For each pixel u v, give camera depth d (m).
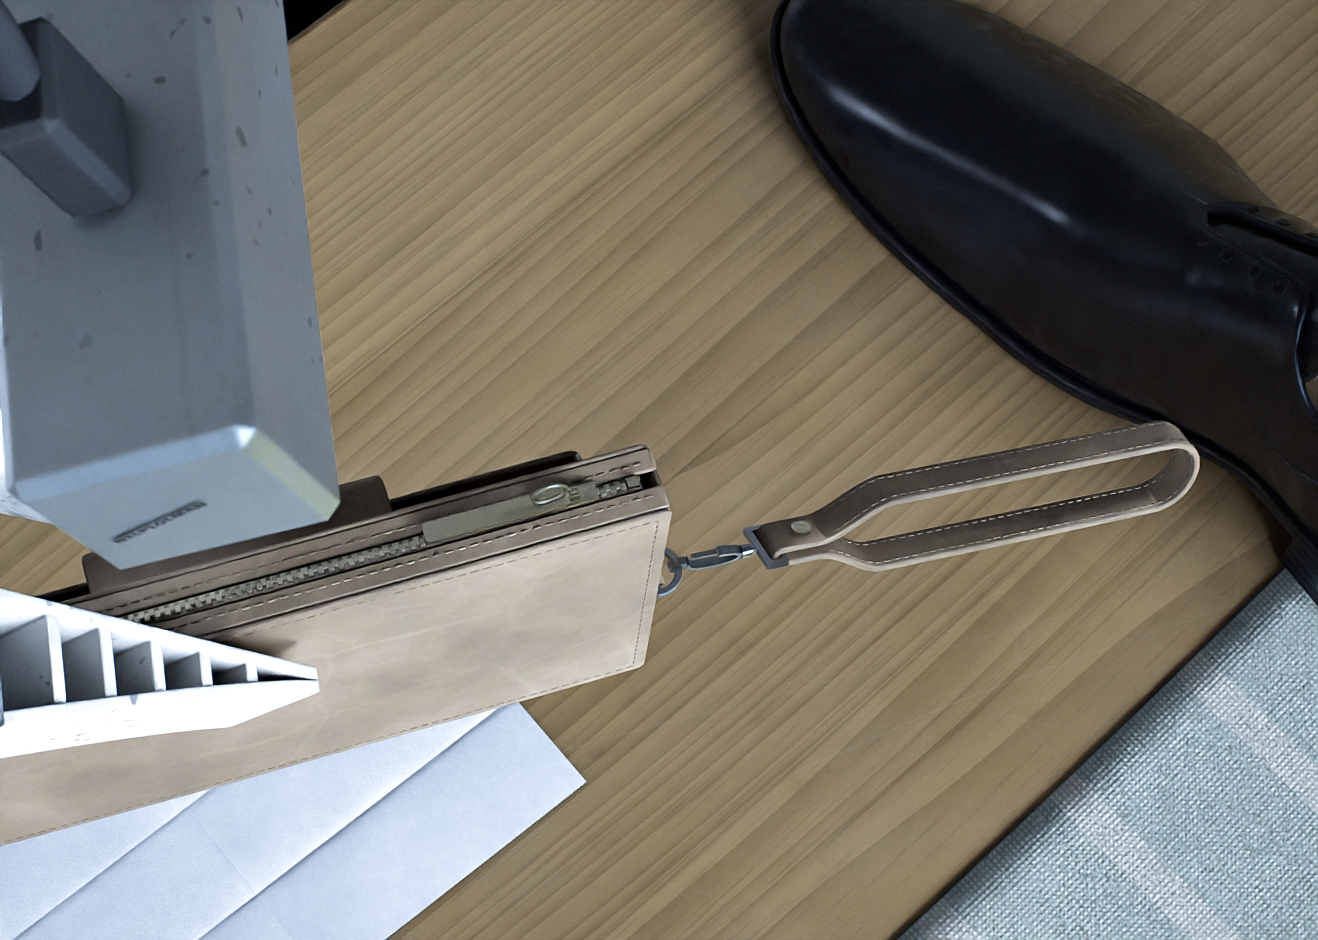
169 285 0.242
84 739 0.388
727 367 0.779
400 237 0.793
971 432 0.773
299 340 0.256
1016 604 0.753
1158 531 0.763
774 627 0.749
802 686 0.742
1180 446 0.482
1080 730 0.739
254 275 0.247
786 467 0.768
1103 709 0.742
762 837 0.725
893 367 0.781
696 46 0.822
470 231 0.795
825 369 0.780
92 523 0.248
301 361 0.256
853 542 0.472
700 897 0.718
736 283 0.790
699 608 0.750
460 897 0.716
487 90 0.814
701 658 0.745
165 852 0.718
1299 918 0.718
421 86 0.814
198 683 0.386
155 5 0.252
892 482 0.463
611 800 0.728
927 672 0.745
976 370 0.781
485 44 0.820
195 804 0.723
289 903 0.713
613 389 0.776
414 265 0.790
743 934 0.714
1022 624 0.751
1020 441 0.773
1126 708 0.742
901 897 0.719
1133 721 0.739
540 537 0.410
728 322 0.785
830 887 0.720
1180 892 0.720
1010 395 0.778
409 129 0.808
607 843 0.723
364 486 0.422
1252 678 0.745
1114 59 0.824
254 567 0.405
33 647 0.362
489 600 0.422
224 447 0.237
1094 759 0.734
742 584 0.753
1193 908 0.718
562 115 0.811
